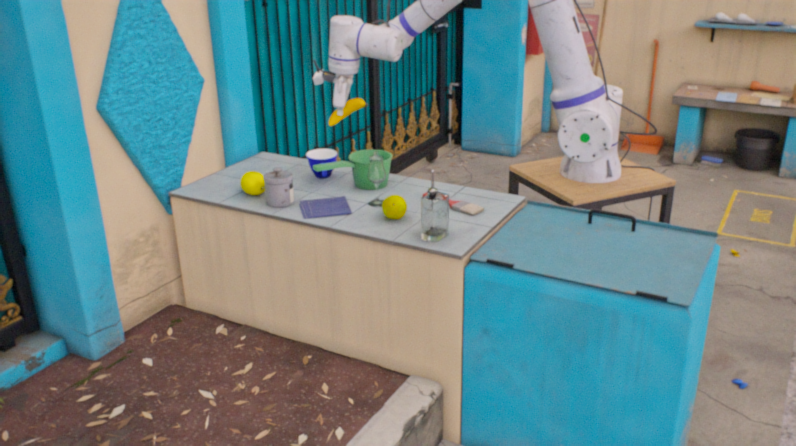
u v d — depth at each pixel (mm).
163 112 2316
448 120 5234
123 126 2186
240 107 2592
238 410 1998
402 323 2095
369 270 2085
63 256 2114
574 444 1956
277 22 3403
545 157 5144
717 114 5110
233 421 1956
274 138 3552
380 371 2155
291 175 2220
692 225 4048
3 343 2175
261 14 3315
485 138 5207
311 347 2277
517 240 2018
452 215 2148
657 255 1921
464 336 2006
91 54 2084
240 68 2555
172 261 2506
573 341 1848
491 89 5056
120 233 2289
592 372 1853
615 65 5323
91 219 2125
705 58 5022
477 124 5198
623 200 2376
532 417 1992
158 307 2488
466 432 2123
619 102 2374
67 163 2023
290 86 3593
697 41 5009
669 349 1731
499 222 2114
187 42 2389
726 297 3317
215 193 2340
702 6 4919
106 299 2226
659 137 5318
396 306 2084
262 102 3404
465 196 2284
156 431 1925
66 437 1911
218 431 1919
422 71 4755
